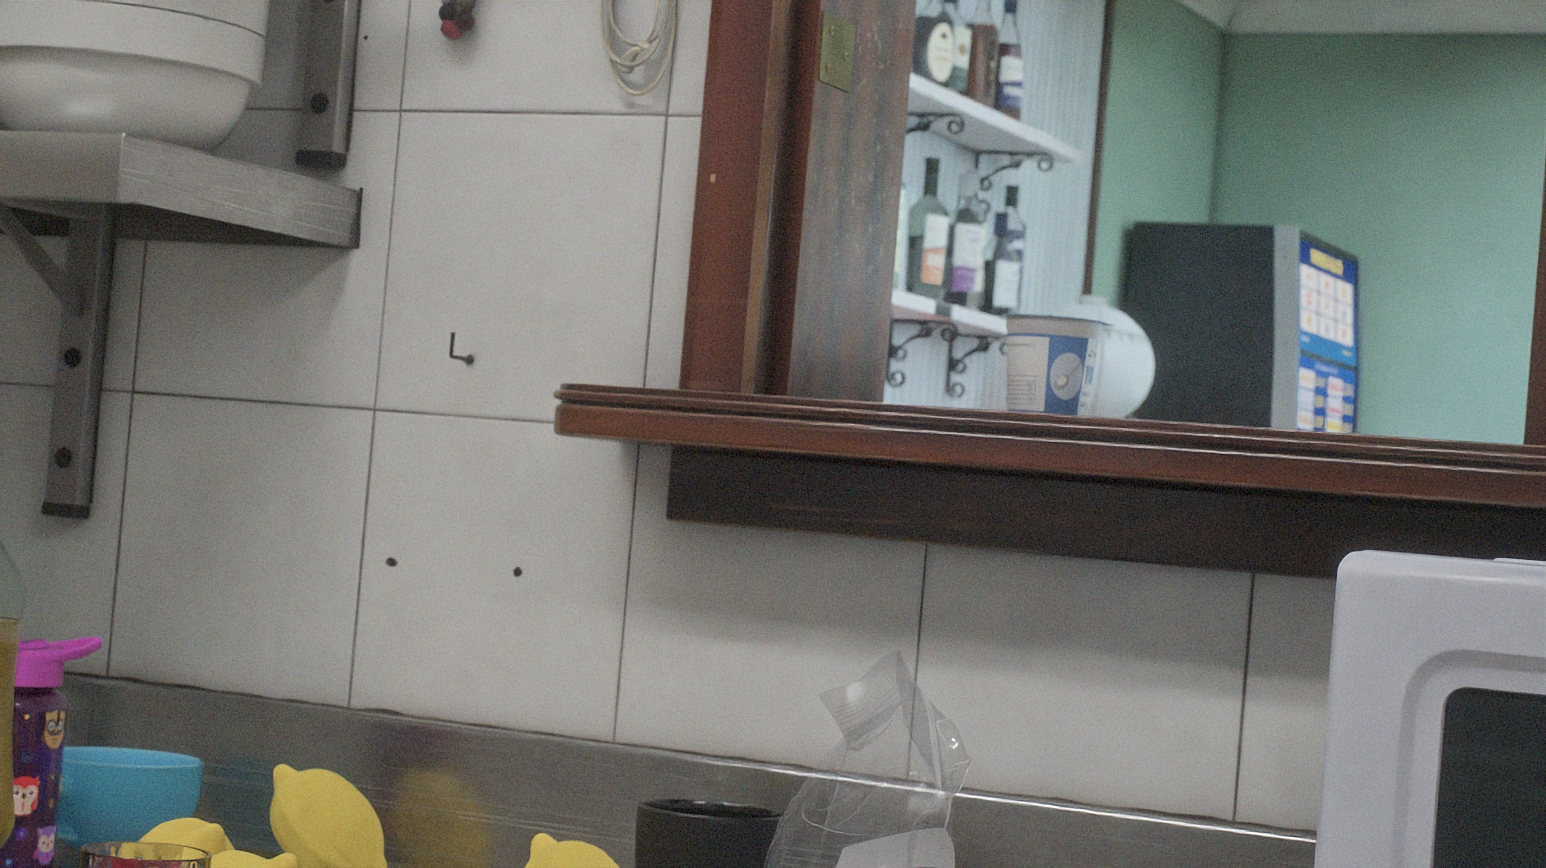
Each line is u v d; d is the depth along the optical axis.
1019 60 5.880
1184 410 6.903
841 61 1.795
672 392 1.670
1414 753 1.236
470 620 1.839
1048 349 1.708
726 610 1.758
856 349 1.848
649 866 1.613
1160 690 1.631
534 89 1.842
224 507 1.931
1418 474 1.471
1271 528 1.589
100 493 1.979
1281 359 6.803
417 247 1.874
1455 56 7.383
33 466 2.007
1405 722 1.235
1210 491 1.606
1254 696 1.607
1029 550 1.653
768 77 1.745
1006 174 6.266
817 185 1.777
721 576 1.761
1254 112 7.613
